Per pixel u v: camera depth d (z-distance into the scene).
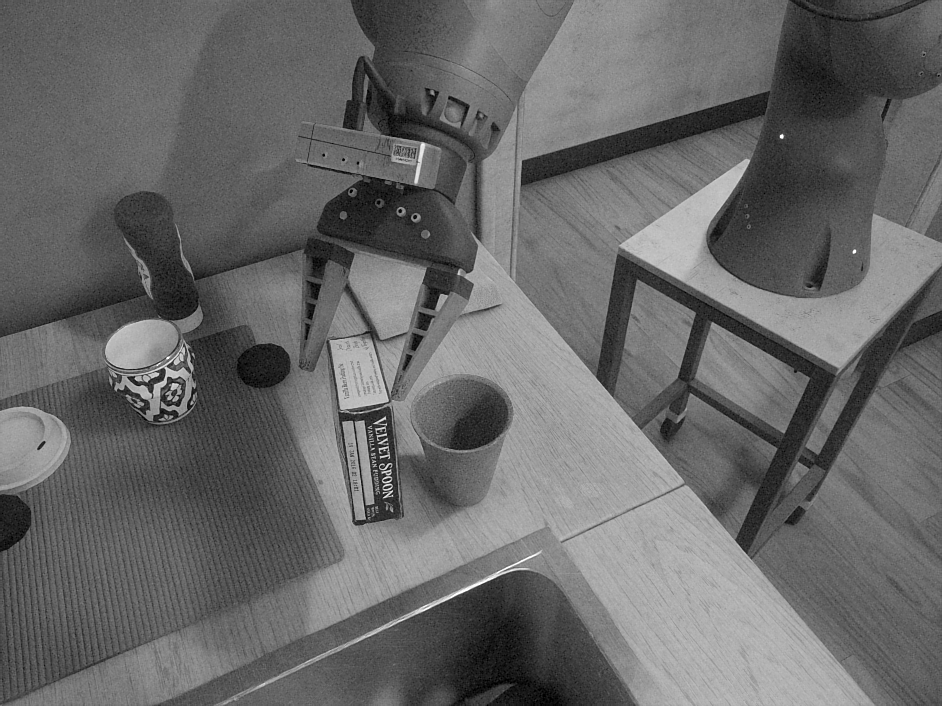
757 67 2.838
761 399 1.977
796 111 1.014
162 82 0.767
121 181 0.813
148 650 0.593
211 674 0.579
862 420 1.927
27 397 0.770
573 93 2.522
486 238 1.091
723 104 2.877
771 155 1.046
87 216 0.821
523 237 2.467
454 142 0.509
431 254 0.497
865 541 1.685
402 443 0.733
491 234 1.091
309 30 0.801
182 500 0.683
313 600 0.621
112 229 0.843
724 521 1.722
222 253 0.927
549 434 0.740
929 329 2.104
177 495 0.687
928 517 1.728
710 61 2.710
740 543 1.346
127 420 0.749
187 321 0.832
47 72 0.715
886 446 1.869
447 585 0.628
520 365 0.805
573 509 0.681
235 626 0.606
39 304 0.861
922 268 1.152
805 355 1.038
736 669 0.580
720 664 0.583
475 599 0.643
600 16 2.376
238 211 0.900
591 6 2.337
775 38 2.784
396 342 0.830
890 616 1.564
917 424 1.917
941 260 1.165
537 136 2.569
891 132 1.618
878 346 1.337
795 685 0.572
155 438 0.733
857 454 1.852
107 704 0.564
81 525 0.666
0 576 0.632
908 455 1.850
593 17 2.366
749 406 1.961
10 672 0.576
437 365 0.806
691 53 2.645
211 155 0.840
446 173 0.509
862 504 1.752
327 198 0.945
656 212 2.561
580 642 0.623
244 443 0.728
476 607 0.652
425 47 0.483
